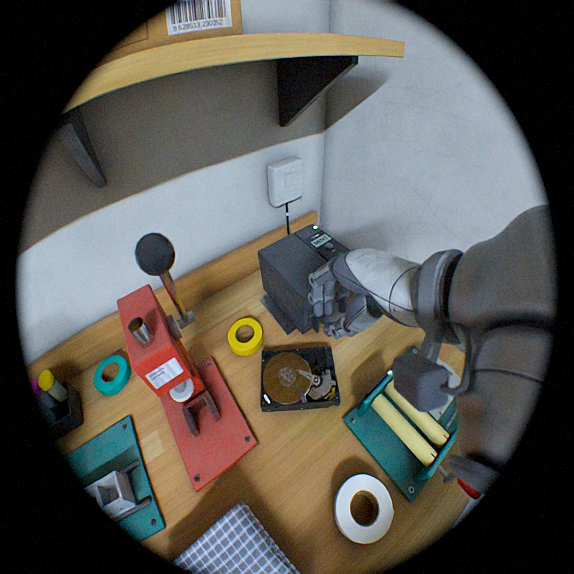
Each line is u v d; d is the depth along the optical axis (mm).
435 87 356
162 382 272
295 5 392
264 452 385
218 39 186
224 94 416
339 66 335
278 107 494
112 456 367
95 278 433
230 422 407
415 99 393
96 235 399
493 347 100
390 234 569
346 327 263
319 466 369
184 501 336
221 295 619
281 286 515
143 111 352
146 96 343
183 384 323
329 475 359
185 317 293
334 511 319
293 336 531
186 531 308
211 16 196
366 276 219
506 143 303
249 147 502
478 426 90
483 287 124
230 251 606
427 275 167
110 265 441
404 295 188
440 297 157
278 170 533
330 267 267
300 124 549
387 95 431
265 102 471
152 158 398
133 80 166
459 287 142
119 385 448
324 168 660
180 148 419
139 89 331
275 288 549
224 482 356
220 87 405
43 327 401
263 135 507
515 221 125
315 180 672
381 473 356
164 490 345
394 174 495
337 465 368
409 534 294
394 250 578
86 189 354
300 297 459
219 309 588
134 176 394
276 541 303
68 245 374
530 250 103
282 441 396
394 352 496
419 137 418
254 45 206
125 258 455
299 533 309
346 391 448
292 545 299
